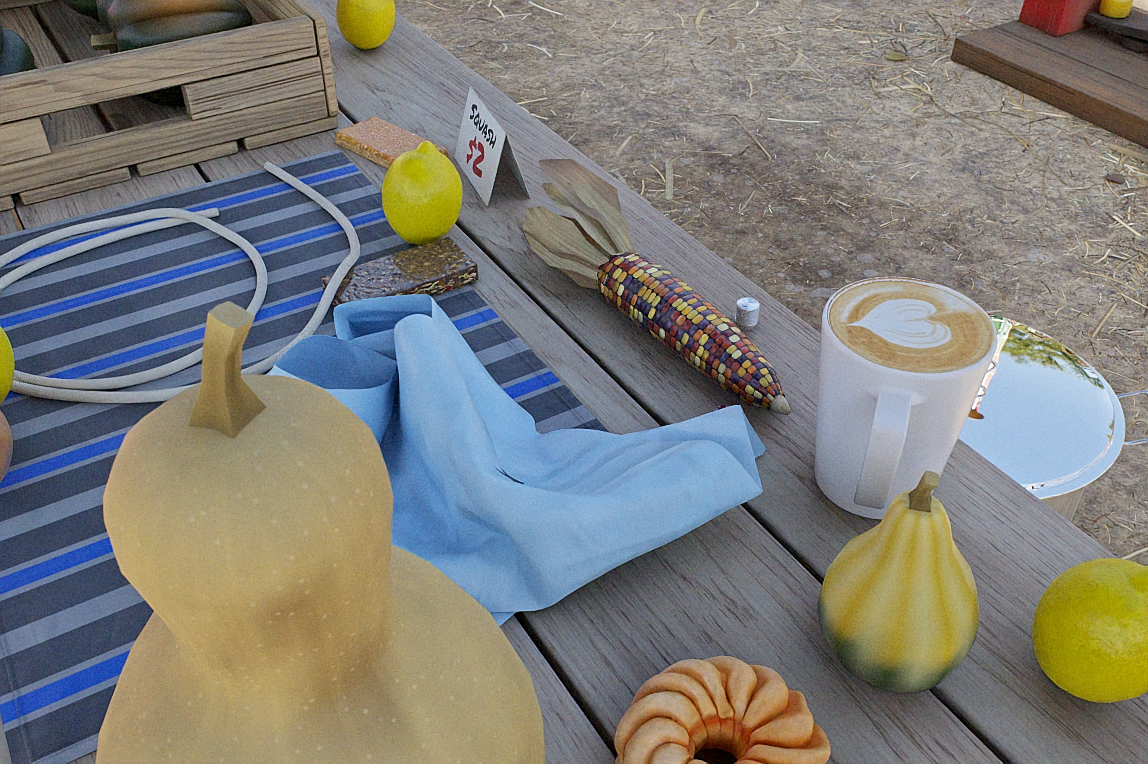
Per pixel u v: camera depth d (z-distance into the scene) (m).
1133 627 0.463
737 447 0.582
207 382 0.280
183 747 0.337
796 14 3.080
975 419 1.374
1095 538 1.530
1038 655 0.500
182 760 0.336
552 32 2.986
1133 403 1.757
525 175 0.904
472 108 0.891
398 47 1.115
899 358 0.532
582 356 0.713
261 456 0.282
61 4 1.179
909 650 0.476
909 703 0.507
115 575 0.569
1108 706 0.506
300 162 0.921
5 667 0.524
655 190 2.303
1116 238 2.146
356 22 1.067
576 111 2.601
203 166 0.919
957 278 2.039
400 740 0.341
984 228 2.177
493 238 0.827
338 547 0.292
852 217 2.213
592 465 0.580
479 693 0.364
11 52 0.885
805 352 0.715
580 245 0.753
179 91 0.954
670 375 0.697
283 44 0.905
